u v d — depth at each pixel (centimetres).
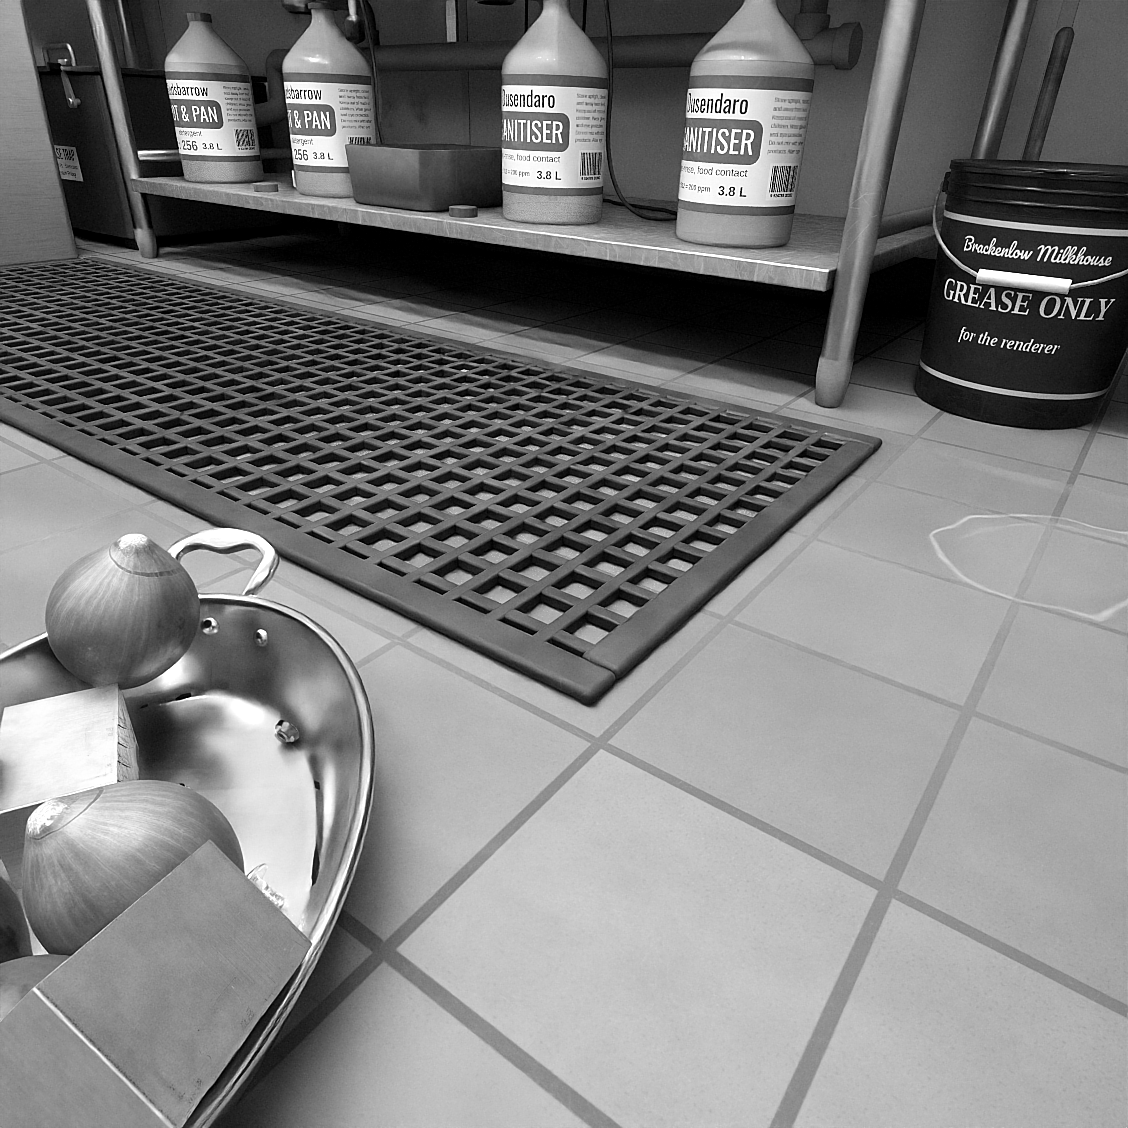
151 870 28.0
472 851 38.0
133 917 22.6
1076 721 47.9
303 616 45.1
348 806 37.1
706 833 39.5
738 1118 28.3
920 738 46.1
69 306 128.7
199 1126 22.6
